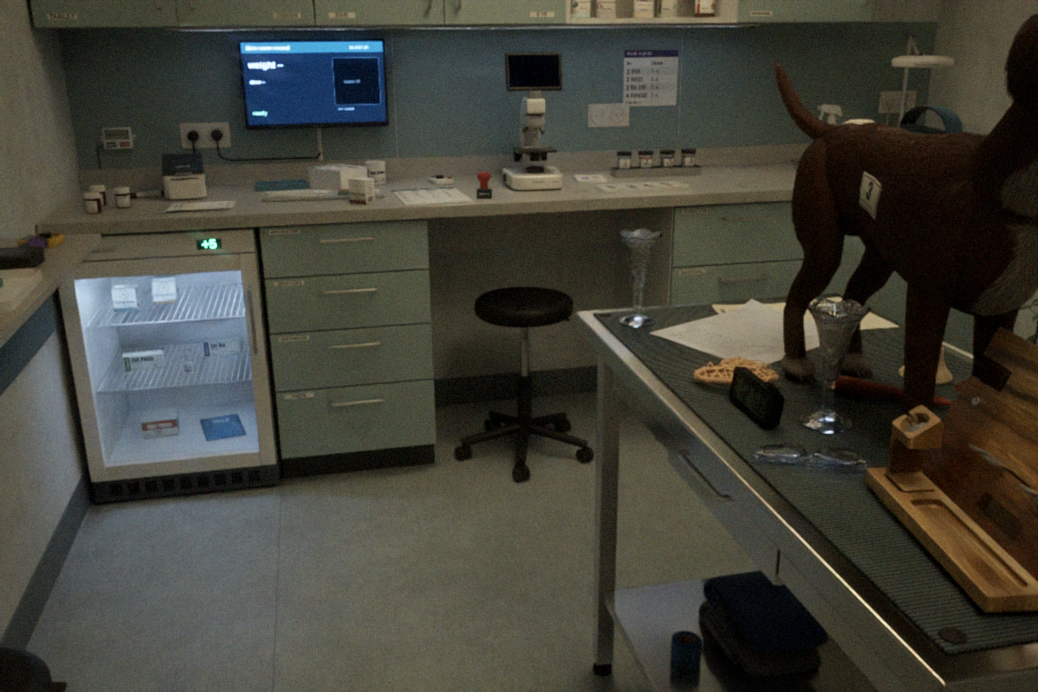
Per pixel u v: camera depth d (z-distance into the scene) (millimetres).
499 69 3358
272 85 3132
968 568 951
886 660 908
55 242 2189
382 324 2939
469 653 2226
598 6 3229
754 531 1307
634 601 2034
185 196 2964
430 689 2106
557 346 3741
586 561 2608
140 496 2955
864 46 3633
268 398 2932
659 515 2852
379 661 2201
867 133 1340
